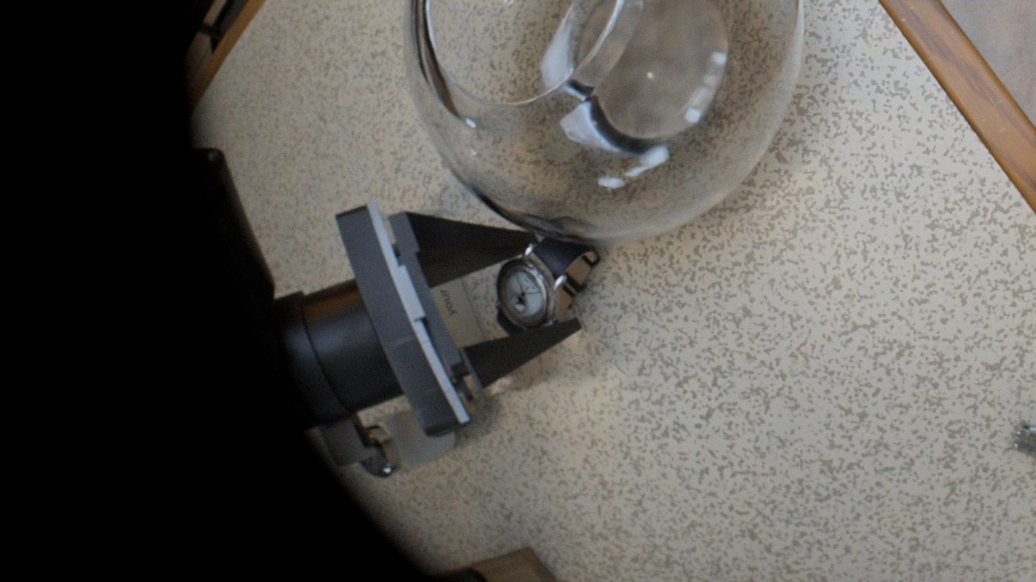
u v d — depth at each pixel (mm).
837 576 283
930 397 314
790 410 311
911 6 364
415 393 170
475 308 312
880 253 333
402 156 335
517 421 298
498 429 295
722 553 284
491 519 275
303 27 354
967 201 341
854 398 313
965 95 353
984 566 287
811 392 314
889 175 343
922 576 284
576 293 318
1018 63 1122
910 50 359
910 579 284
